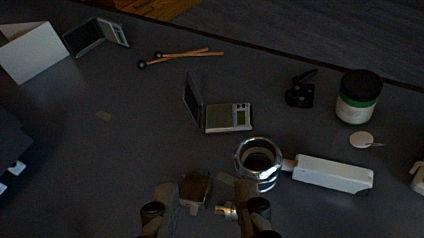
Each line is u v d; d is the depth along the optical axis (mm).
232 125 595
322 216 476
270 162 535
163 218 148
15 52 750
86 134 654
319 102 617
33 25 783
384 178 500
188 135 613
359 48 1940
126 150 612
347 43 1985
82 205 549
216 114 619
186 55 741
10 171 599
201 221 499
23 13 1042
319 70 673
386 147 534
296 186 513
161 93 700
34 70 803
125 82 742
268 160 537
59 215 543
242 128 592
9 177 612
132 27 889
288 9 2315
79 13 986
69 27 940
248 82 681
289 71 684
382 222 458
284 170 534
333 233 458
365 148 538
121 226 513
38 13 1026
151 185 554
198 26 2347
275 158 473
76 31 801
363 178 456
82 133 658
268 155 516
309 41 2051
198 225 495
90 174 588
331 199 491
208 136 604
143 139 623
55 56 824
